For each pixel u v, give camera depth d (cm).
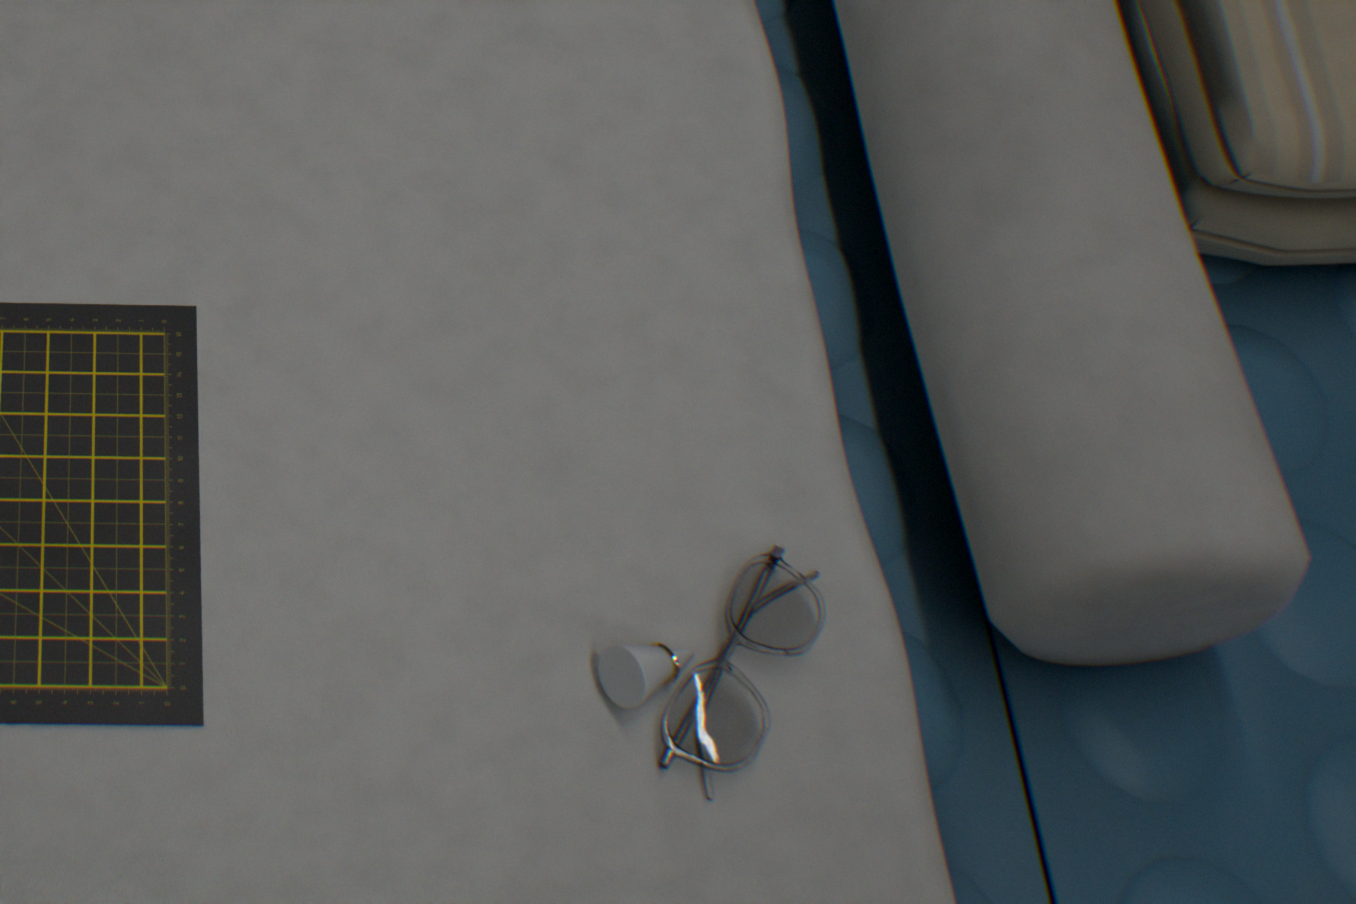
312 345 116.5
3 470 111.2
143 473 111.4
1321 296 122.0
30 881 99.9
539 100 126.3
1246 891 102.6
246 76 126.4
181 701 104.7
